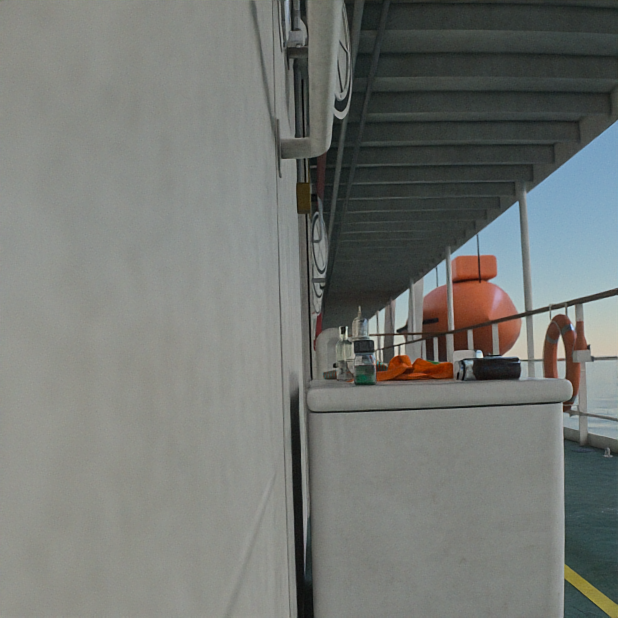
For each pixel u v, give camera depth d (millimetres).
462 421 1482
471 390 1475
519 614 1457
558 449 1483
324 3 705
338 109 2077
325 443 1483
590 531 2860
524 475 1474
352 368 1632
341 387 1496
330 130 1136
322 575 1472
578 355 5370
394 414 1484
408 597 1461
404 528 1470
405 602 1461
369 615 1460
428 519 1471
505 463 1476
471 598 1460
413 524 1470
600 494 3625
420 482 1475
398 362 1979
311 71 899
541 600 1458
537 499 1471
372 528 1471
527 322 7128
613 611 1898
